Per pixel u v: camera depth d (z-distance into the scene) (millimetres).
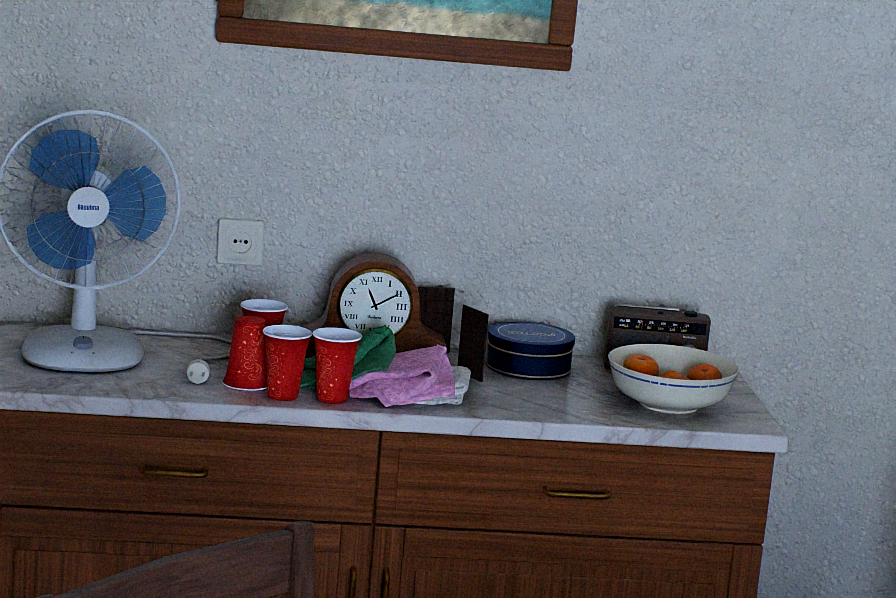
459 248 3459
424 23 3341
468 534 3145
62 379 3110
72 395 3033
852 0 3400
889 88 3443
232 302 3454
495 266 3472
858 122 3455
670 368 3335
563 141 3425
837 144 3462
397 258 3456
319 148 3397
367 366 3145
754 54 3411
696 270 3500
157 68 3343
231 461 3082
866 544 3655
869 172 3479
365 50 3333
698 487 3149
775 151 3457
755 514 3172
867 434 3601
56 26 3314
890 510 3642
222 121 3374
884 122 3458
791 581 3663
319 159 3402
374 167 3413
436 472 3111
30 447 3053
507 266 3474
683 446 3122
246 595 2221
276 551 2236
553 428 3099
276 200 3415
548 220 3458
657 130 3432
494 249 3464
